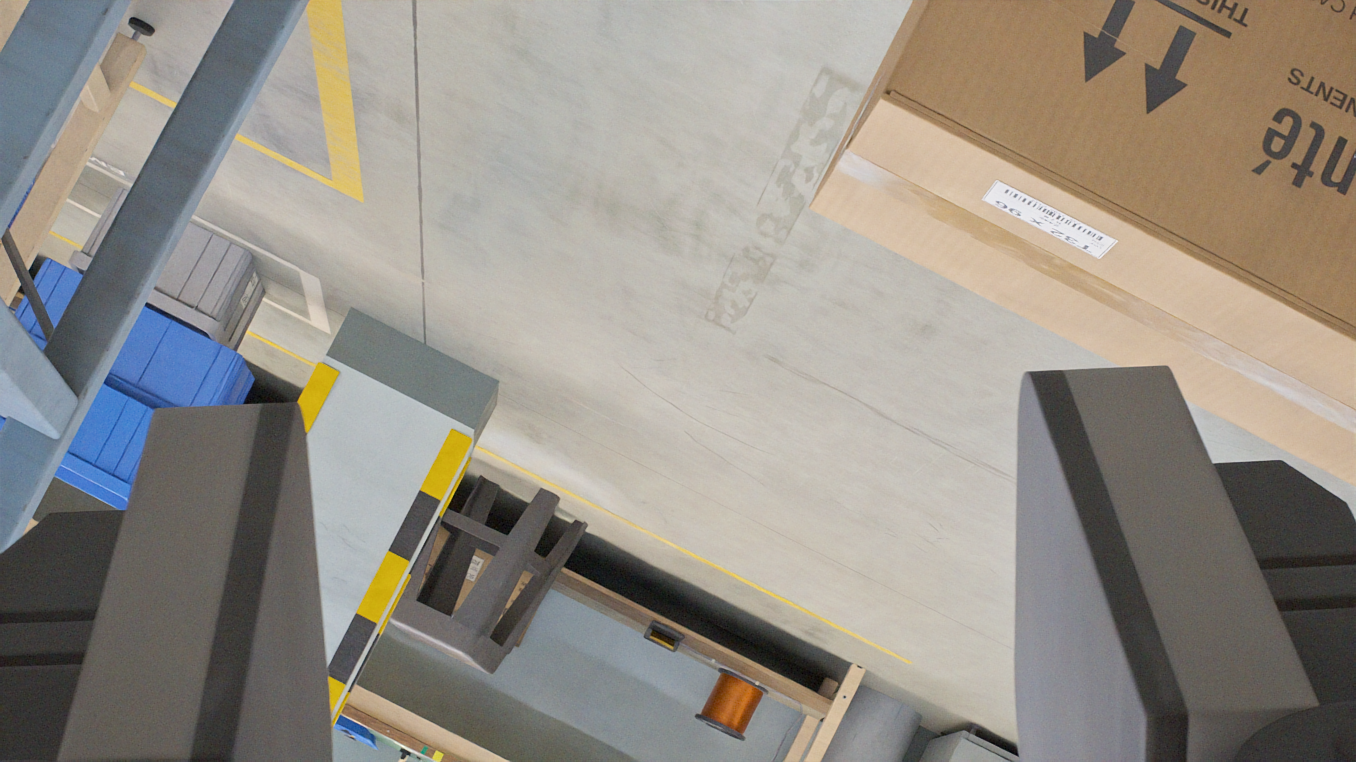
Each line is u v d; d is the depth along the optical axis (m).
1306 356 1.666
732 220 4.627
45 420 1.781
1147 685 0.123
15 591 0.142
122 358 7.051
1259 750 0.116
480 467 8.688
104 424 6.950
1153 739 0.121
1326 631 0.135
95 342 1.859
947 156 1.635
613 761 9.500
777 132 4.063
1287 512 0.146
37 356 1.672
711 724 9.346
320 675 0.157
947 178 1.673
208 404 7.039
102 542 0.147
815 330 5.062
